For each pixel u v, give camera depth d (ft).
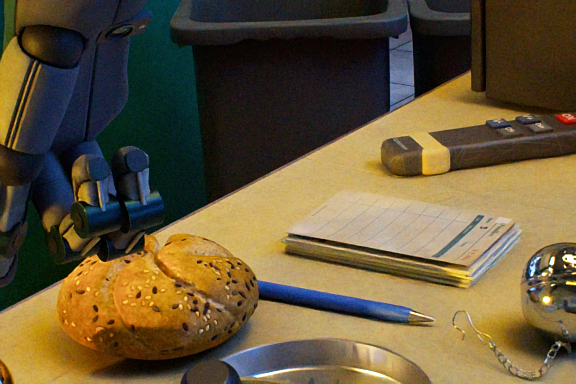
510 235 2.745
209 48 5.242
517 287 2.594
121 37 1.678
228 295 2.368
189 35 5.148
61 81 1.617
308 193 3.105
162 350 2.328
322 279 2.676
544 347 2.366
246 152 5.390
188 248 2.440
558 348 2.264
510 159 3.207
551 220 2.886
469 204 2.993
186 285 2.360
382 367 2.266
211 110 5.348
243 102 5.307
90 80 1.709
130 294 2.328
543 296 2.299
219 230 2.932
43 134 1.638
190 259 2.394
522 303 2.350
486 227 2.762
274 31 5.123
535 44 3.469
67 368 2.388
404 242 2.723
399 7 5.261
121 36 1.678
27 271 6.883
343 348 2.294
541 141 3.209
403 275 2.673
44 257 6.964
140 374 2.356
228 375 1.744
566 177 3.112
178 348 2.326
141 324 2.309
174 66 7.506
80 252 1.706
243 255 2.803
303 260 2.765
